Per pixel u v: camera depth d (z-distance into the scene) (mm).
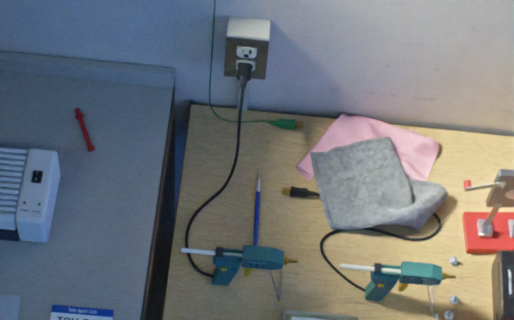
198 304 2211
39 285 2148
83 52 2320
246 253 2137
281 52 2267
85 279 2158
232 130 2390
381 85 2327
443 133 2409
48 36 2287
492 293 2243
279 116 2410
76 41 2292
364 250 2278
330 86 2344
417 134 2381
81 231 2203
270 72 2323
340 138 2376
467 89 2313
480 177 2365
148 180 2259
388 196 2302
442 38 2191
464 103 2352
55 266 2167
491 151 2394
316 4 2142
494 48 2202
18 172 2156
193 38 2254
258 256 2135
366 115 2415
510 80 2278
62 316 2120
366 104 2384
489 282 2259
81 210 2223
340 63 2280
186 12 2192
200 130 2386
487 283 2258
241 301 2218
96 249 2187
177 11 2192
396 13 2143
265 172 2348
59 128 2303
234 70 2249
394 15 2148
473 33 2171
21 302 2131
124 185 2252
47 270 2163
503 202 2207
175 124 2501
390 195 2304
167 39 2264
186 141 2373
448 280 2257
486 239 2281
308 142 2385
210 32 2235
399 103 2371
